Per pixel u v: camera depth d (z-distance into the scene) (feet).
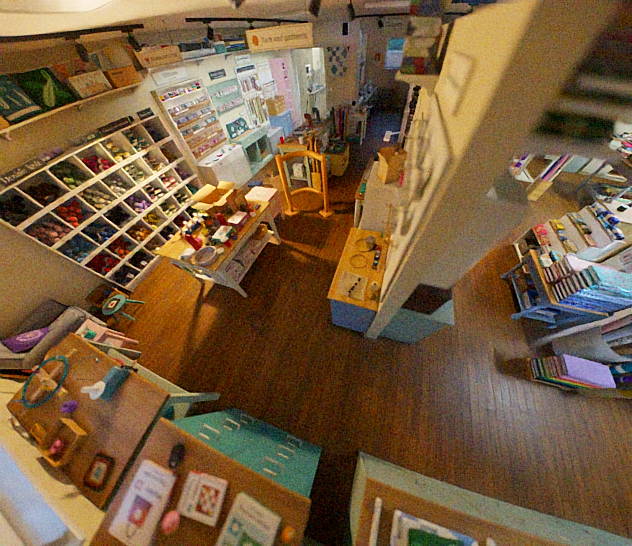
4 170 4.675
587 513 3.818
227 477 2.697
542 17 0.775
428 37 2.855
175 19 5.478
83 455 3.179
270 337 6.954
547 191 11.890
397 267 2.991
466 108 1.461
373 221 6.151
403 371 6.091
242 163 13.115
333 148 12.683
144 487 2.536
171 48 5.855
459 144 1.470
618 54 0.918
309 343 6.770
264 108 15.234
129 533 2.218
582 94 1.124
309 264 8.945
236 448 3.358
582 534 3.198
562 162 9.289
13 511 2.230
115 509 2.420
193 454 2.866
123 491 2.554
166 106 8.679
